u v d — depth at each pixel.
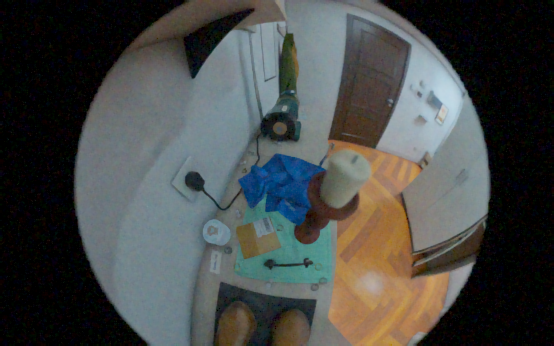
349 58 0.827
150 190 0.137
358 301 0.675
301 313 0.184
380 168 1.634
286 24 0.563
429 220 0.660
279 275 0.265
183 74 0.128
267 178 0.401
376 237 1.045
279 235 0.329
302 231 0.316
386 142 1.714
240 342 0.106
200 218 0.293
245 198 0.402
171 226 0.188
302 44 0.814
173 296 0.132
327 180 0.120
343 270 0.903
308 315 0.190
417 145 1.424
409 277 0.638
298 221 0.342
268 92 0.708
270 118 0.391
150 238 0.127
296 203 0.379
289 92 0.525
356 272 0.868
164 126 0.143
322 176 0.162
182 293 0.166
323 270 0.266
